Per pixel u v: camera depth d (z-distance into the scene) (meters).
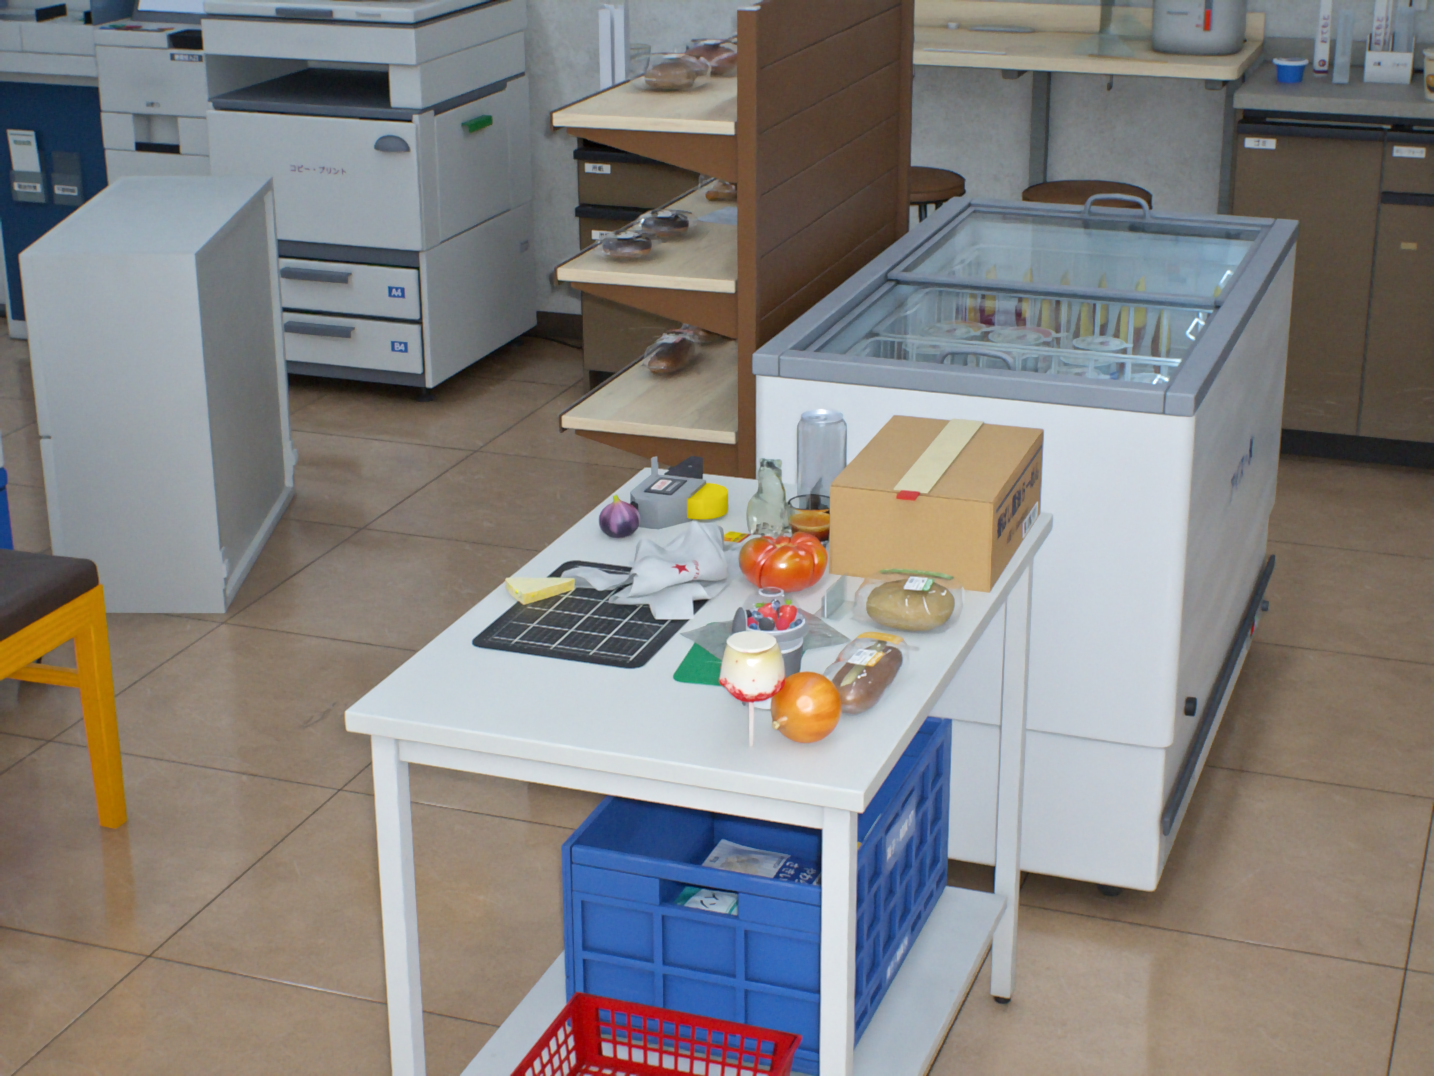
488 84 6.312
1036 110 6.102
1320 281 5.559
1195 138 6.030
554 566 3.003
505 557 5.151
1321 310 5.581
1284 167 5.500
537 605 2.870
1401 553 5.142
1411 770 4.129
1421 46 5.750
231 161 6.162
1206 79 5.578
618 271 3.745
